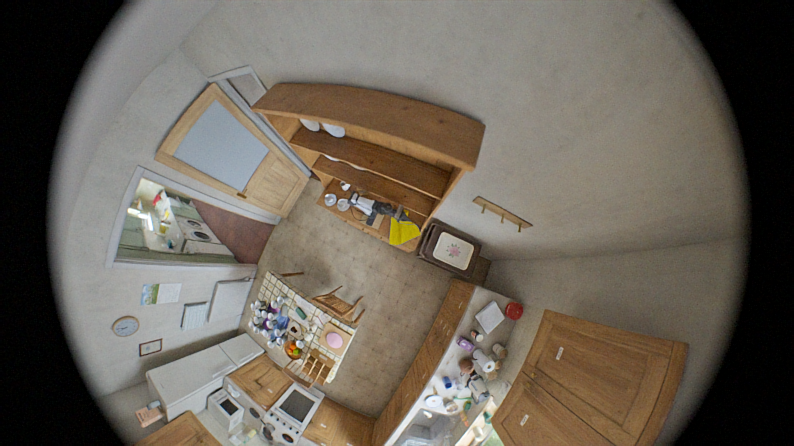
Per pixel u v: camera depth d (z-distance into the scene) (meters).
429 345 1.604
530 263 1.383
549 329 0.634
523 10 0.126
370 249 2.278
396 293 2.120
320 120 0.481
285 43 0.356
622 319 0.353
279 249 2.274
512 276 1.589
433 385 1.051
